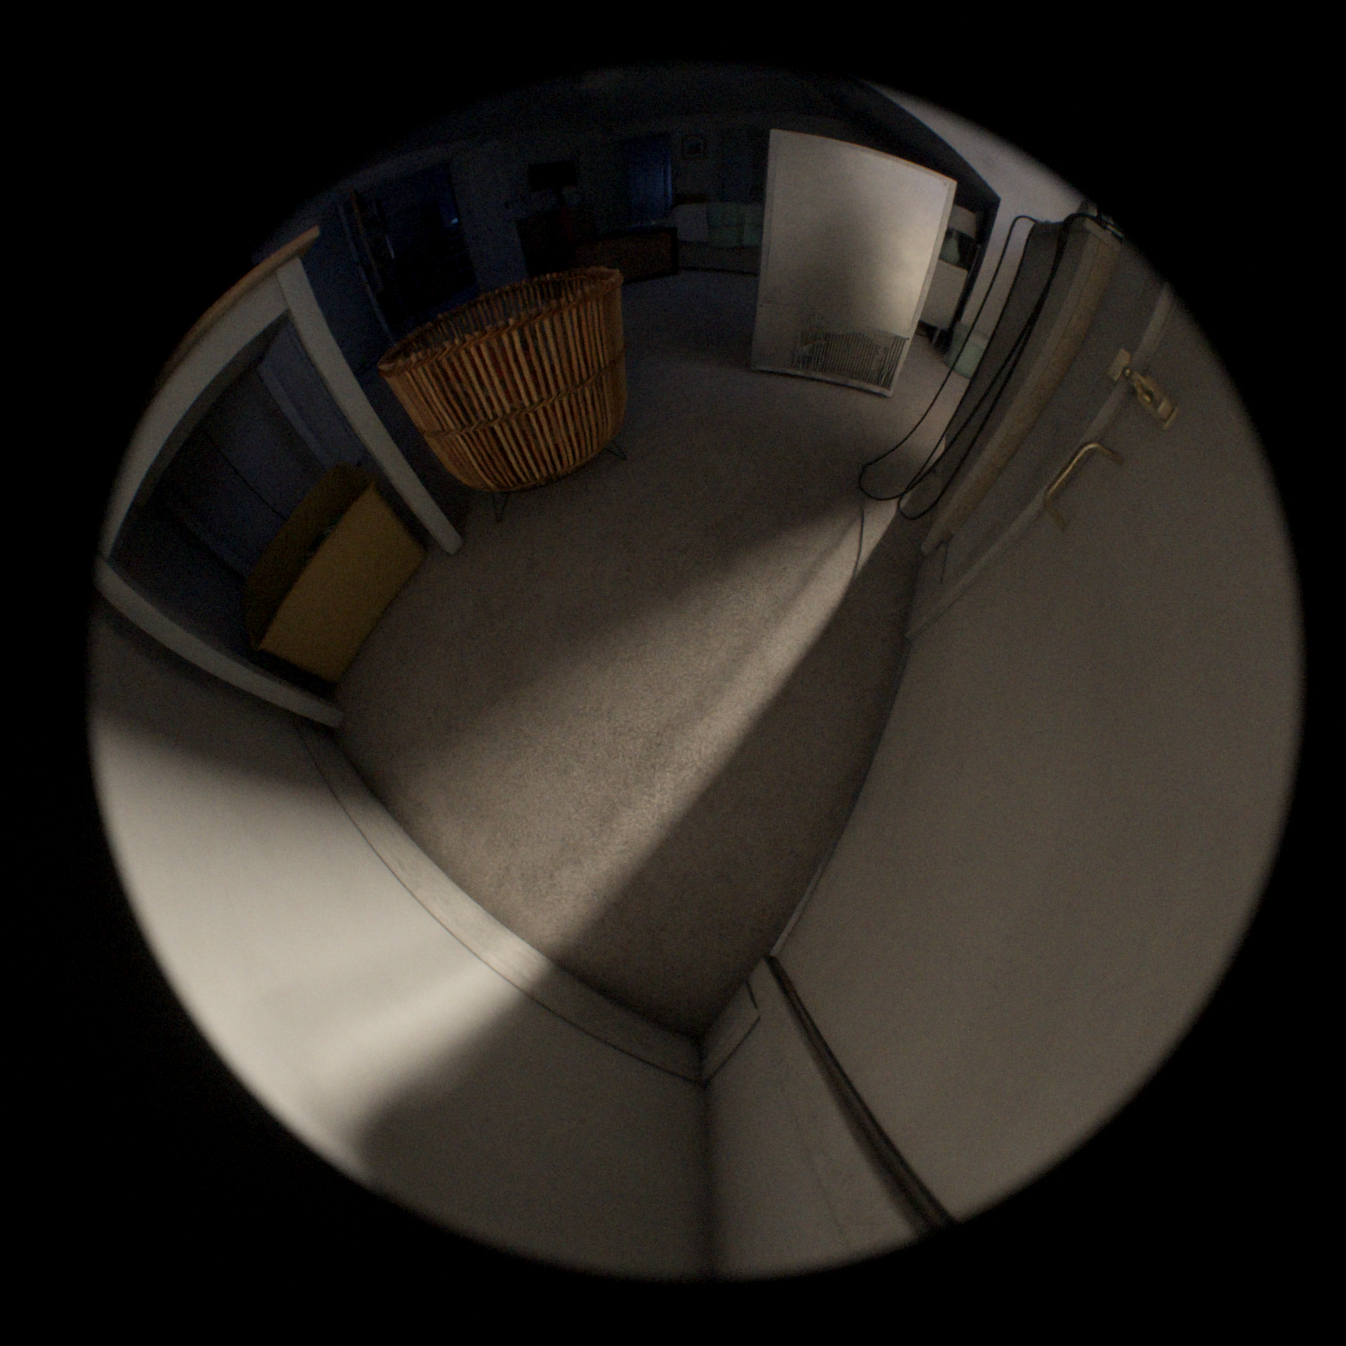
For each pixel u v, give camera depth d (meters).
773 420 0.835
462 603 0.634
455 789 0.509
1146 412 0.079
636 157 1.755
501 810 0.501
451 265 2.295
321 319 0.150
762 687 0.572
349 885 0.273
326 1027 0.085
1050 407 0.247
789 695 0.567
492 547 0.683
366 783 0.503
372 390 1.249
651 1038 0.337
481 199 0.999
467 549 0.684
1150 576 0.105
